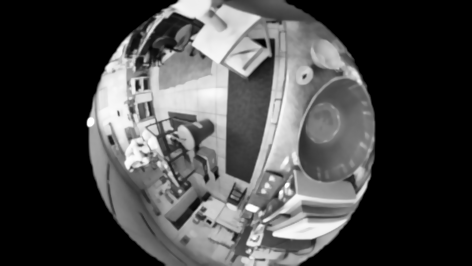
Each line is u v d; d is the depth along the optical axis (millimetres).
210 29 336
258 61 727
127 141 2089
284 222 223
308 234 154
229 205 1778
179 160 1630
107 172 755
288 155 325
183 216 5609
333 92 128
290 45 162
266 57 696
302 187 231
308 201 191
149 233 834
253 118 1179
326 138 218
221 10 222
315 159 214
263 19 217
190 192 3659
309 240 182
